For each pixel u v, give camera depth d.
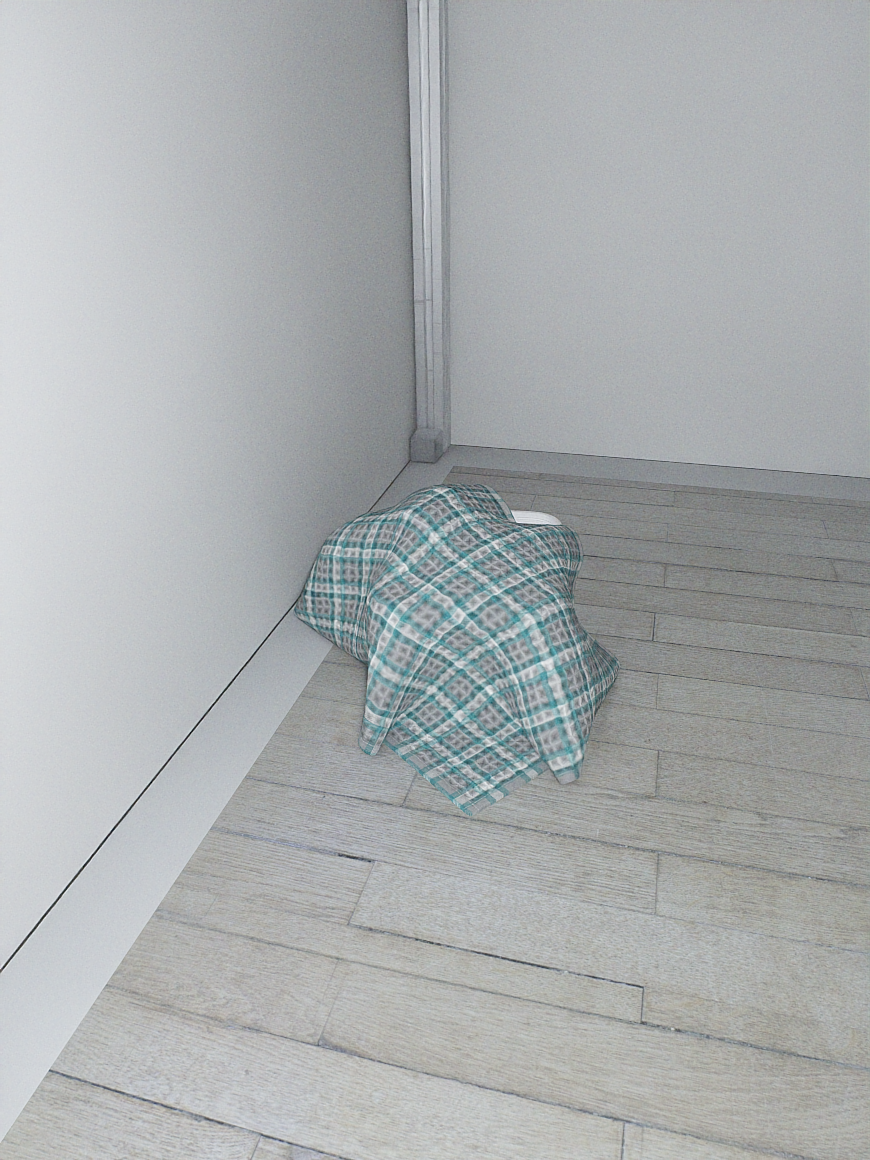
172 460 0.587
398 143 0.970
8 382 0.428
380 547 0.681
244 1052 0.426
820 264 0.990
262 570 0.749
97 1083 0.411
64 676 0.499
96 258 0.483
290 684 0.709
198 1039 0.432
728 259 1.014
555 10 0.939
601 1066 0.417
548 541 0.666
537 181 1.028
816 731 0.643
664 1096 0.403
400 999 0.452
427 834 0.557
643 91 0.954
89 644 0.519
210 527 0.650
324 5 0.735
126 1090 0.408
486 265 1.091
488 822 0.566
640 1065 0.417
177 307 0.571
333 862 0.537
